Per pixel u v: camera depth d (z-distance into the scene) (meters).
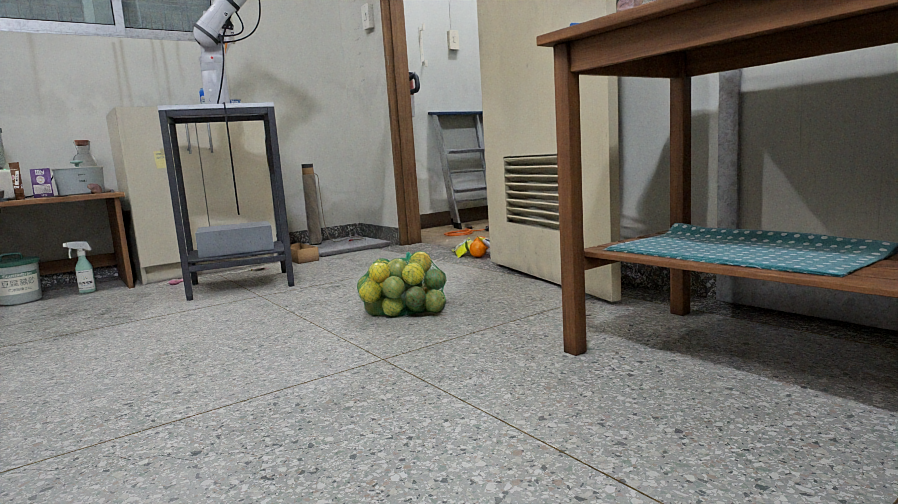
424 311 1.774
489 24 2.183
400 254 2.872
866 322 1.337
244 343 1.573
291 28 3.200
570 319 1.297
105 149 2.735
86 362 1.502
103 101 2.711
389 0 2.951
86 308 2.140
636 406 1.035
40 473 0.942
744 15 0.899
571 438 0.937
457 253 2.695
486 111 2.300
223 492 0.849
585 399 1.078
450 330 1.563
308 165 3.146
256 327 1.724
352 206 3.527
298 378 1.285
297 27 3.219
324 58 3.329
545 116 1.893
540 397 1.100
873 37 1.117
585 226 1.757
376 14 3.015
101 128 2.717
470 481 0.834
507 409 1.059
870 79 1.269
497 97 2.196
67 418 1.154
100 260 2.741
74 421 1.137
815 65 1.353
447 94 3.859
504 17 2.068
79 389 1.310
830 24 1.172
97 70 2.685
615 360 1.263
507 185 2.231
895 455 0.826
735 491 0.767
